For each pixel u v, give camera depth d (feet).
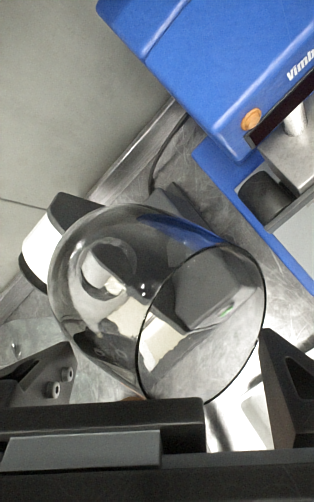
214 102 0.663
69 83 1.516
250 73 0.629
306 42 0.597
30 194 1.926
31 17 1.227
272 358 0.407
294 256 1.341
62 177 1.961
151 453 0.257
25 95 1.447
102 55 1.498
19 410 0.291
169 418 0.271
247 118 0.671
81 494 0.232
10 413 0.289
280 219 1.006
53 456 0.263
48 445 0.271
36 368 0.386
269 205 1.001
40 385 0.369
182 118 1.693
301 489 0.221
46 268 1.229
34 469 0.257
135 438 0.268
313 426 0.332
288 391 0.366
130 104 1.811
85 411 0.284
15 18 1.202
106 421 0.274
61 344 0.458
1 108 1.434
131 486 0.233
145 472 0.239
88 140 1.847
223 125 0.660
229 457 0.266
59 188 2.020
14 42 1.261
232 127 0.678
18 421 0.282
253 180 1.033
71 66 1.459
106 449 0.263
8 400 0.304
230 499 0.220
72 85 1.532
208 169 1.588
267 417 1.476
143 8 0.775
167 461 0.268
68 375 0.431
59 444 0.271
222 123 0.657
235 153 0.774
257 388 1.392
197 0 0.702
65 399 0.438
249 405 1.487
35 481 0.242
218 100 0.659
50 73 1.431
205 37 0.685
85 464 0.256
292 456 0.261
